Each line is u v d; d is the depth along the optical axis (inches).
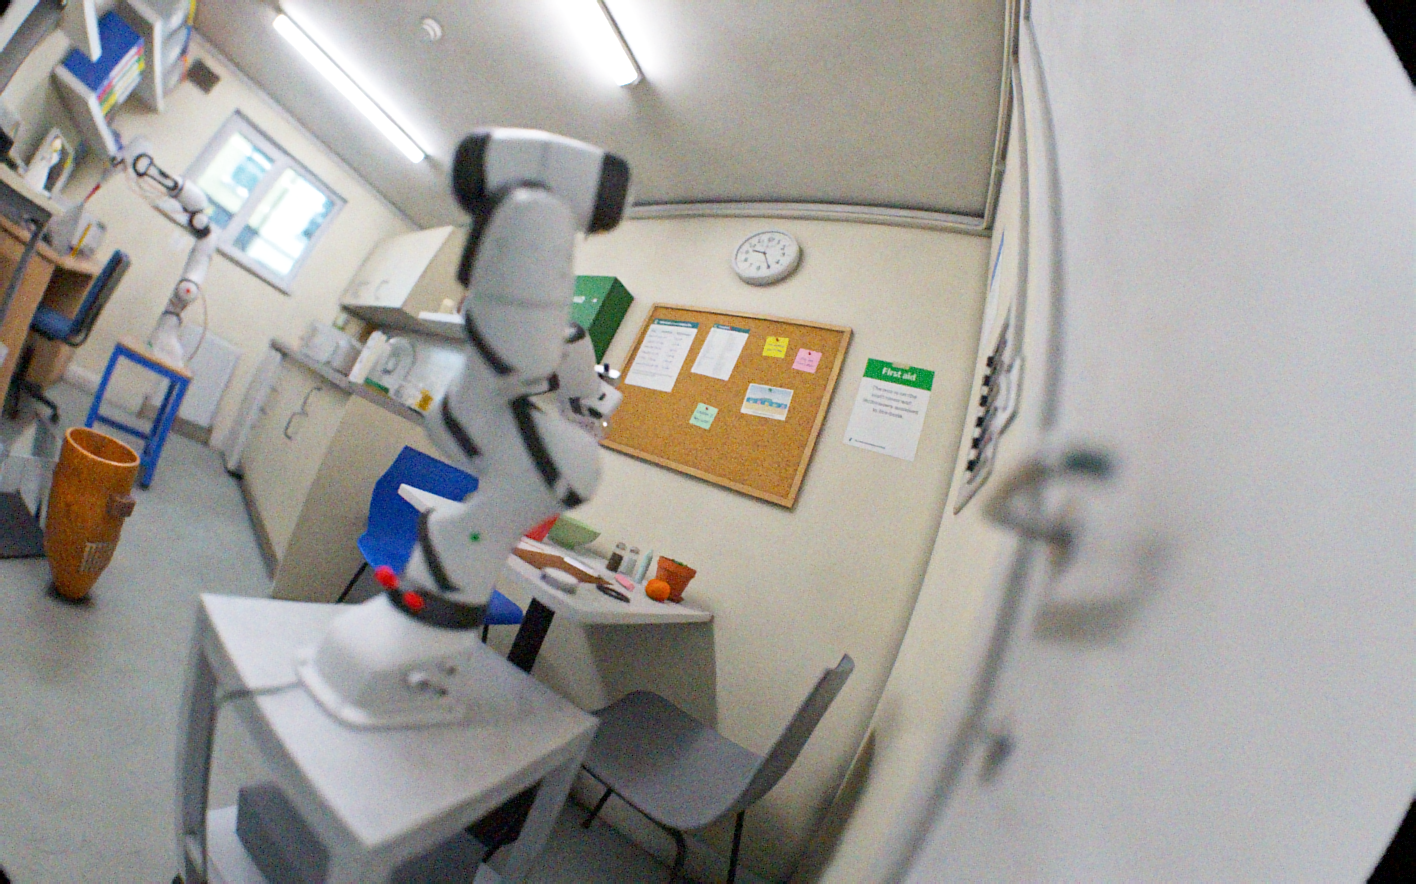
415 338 97.98
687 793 27.01
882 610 39.98
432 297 88.98
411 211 113.01
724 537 49.43
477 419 18.56
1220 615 3.01
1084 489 8.71
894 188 53.17
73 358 46.15
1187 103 4.06
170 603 31.17
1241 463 3.26
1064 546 8.63
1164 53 4.36
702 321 61.95
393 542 49.34
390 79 60.83
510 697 21.19
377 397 58.05
